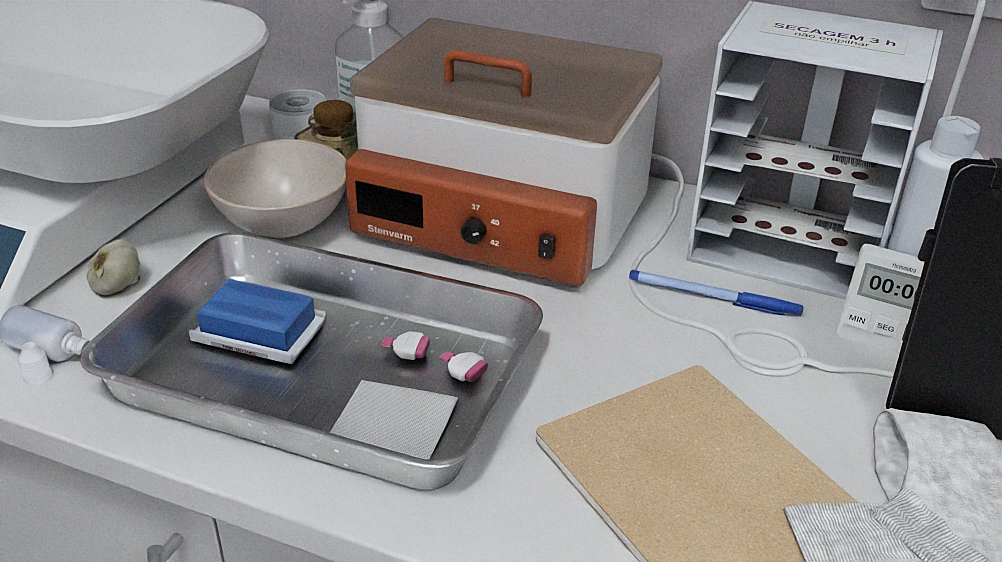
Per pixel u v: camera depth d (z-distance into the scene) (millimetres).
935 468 657
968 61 855
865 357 782
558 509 649
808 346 792
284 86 1157
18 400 729
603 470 662
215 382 746
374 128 862
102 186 866
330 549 641
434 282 794
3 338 761
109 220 881
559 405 731
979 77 858
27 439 716
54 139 762
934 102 884
